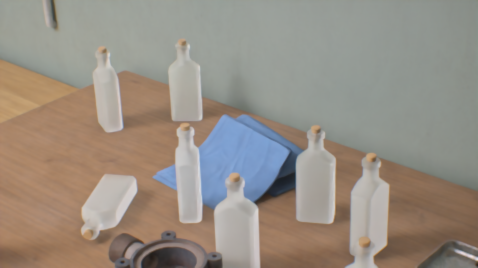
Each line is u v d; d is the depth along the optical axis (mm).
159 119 1583
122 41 1779
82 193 1372
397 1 1332
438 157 1388
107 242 1255
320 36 1451
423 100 1367
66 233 1278
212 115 1590
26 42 1995
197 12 1613
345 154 1453
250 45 1558
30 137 1538
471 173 1359
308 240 1244
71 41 1887
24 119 1600
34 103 1823
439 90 1342
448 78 1324
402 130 1413
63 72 1946
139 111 1613
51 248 1246
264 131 1436
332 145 1481
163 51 1711
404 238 1241
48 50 1952
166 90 1688
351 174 1397
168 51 1701
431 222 1274
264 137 1389
